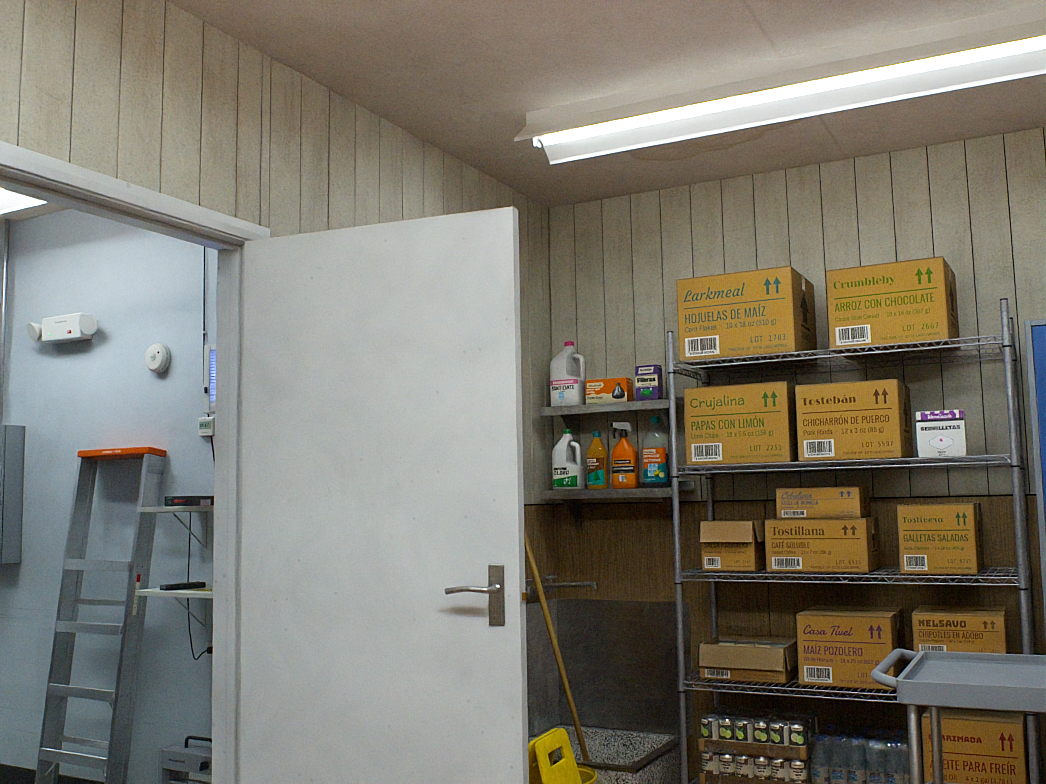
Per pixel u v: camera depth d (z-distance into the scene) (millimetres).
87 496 4294
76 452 4444
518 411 2587
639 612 4374
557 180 4355
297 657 2733
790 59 3150
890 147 4005
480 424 2606
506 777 2493
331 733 2675
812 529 3688
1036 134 3802
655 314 4462
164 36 2717
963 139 3923
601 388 4357
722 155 4072
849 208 4108
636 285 4516
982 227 3865
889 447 3557
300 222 3168
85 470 4295
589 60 3166
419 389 2677
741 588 4180
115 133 2546
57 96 2399
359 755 2640
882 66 2923
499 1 2778
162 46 2705
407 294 2717
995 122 3745
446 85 3336
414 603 2625
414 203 3748
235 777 2820
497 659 2530
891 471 3945
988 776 3349
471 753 2531
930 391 3903
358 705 2655
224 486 2937
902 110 3618
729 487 4241
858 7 2843
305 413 2795
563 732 2788
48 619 4439
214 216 2817
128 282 4380
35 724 4424
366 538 2692
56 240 4632
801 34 3007
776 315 3758
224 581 2906
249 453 2848
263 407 2846
